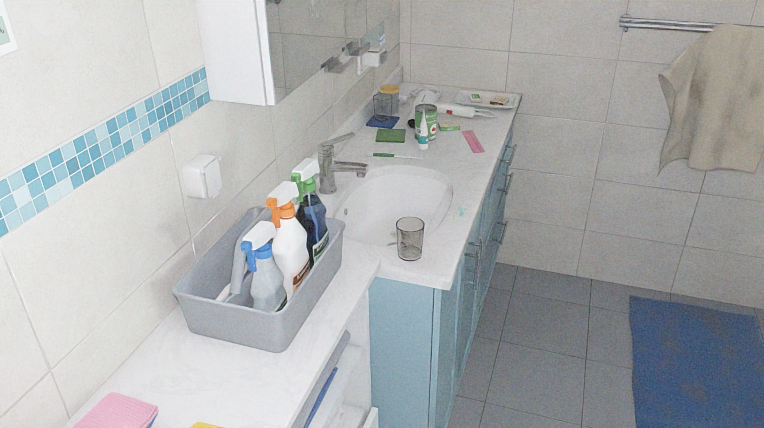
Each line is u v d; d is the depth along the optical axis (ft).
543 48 7.812
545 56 7.854
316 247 4.314
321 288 4.294
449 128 7.134
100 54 3.254
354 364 5.006
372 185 6.443
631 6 7.250
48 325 3.205
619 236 8.776
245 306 4.016
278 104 5.278
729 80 6.746
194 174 4.087
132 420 3.310
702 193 8.094
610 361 7.823
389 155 6.571
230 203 4.772
